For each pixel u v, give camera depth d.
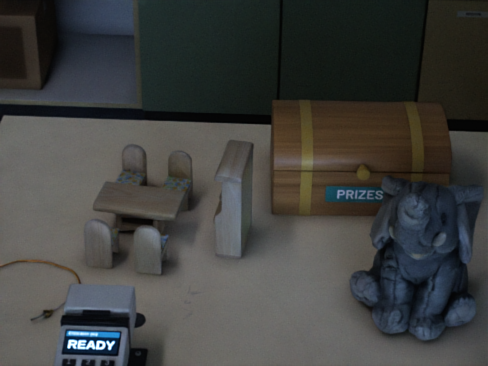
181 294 1.677
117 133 2.041
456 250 1.592
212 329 1.615
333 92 3.317
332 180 1.810
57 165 1.952
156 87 3.325
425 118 1.847
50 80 3.485
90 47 3.668
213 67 3.284
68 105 3.390
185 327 1.618
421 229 1.466
